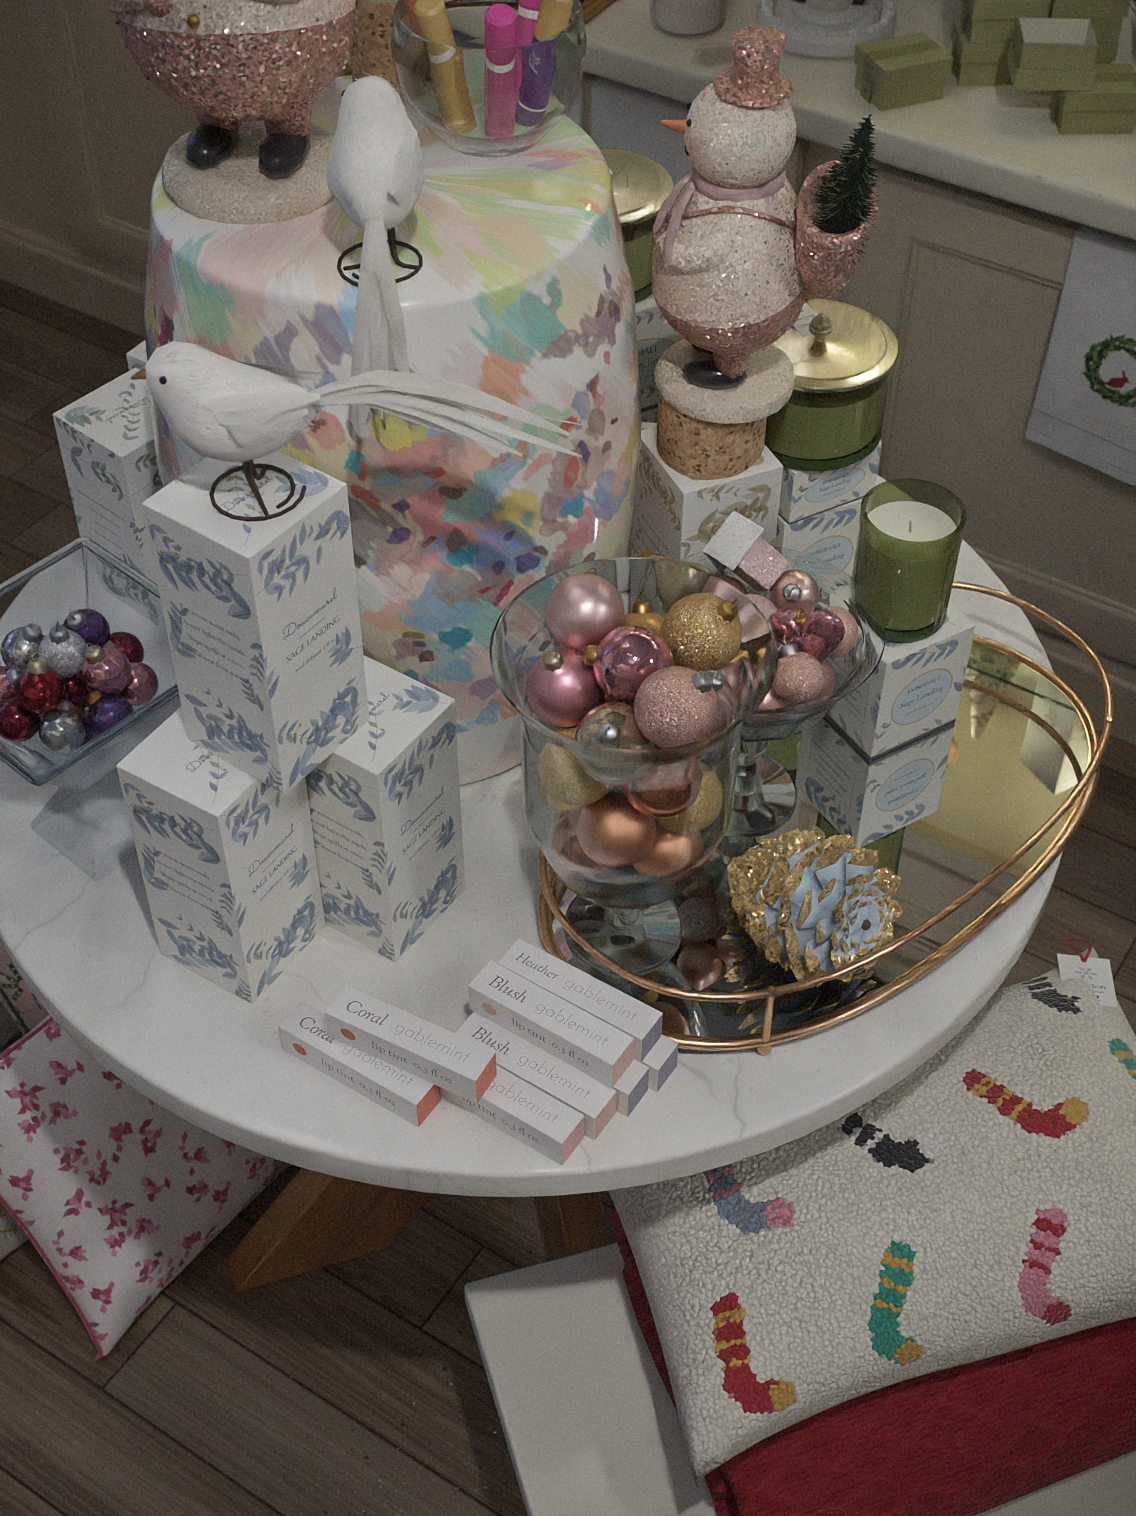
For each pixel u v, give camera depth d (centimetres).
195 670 113.3
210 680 112.9
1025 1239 130.7
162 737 119.2
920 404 229.6
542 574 126.1
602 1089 120.2
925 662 136.9
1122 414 211.7
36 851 137.3
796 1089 123.2
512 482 119.6
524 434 104.0
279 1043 125.7
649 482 141.5
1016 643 152.6
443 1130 121.0
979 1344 129.6
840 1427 133.0
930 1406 134.2
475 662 128.9
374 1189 185.1
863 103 208.2
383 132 106.9
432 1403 182.1
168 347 99.1
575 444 121.5
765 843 126.9
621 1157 119.7
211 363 99.6
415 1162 119.5
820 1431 132.8
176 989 128.7
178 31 106.8
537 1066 121.4
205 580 106.5
